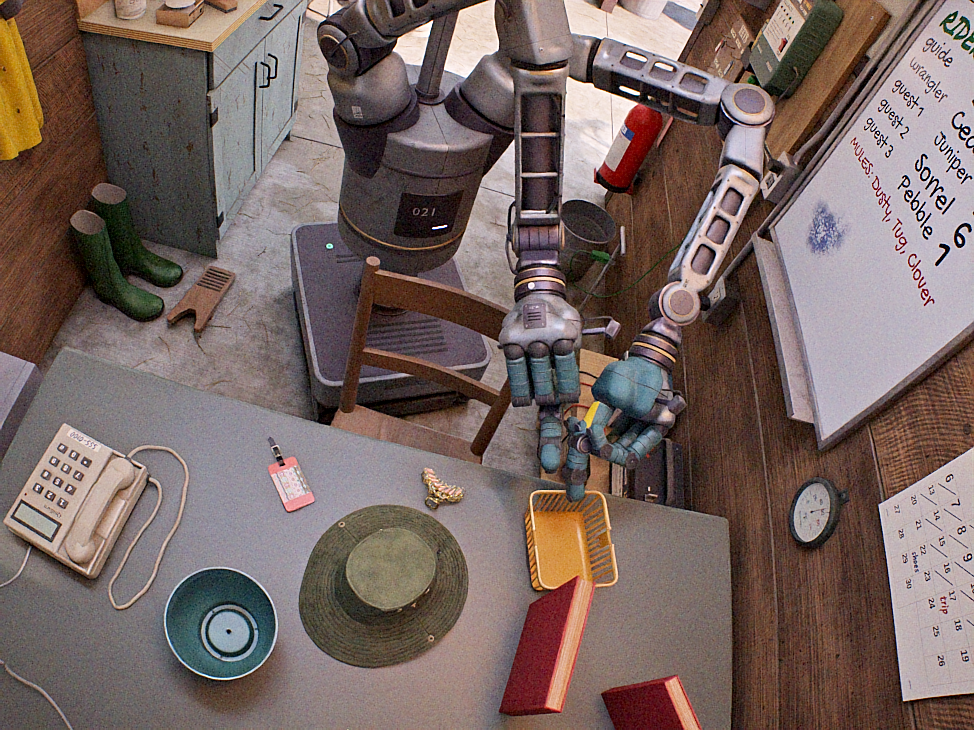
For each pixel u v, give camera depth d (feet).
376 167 4.210
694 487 4.552
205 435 3.167
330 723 2.520
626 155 7.507
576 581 2.594
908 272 2.745
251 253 7.014
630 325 6.961
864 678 2.291
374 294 3.732
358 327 3.899
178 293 6.409
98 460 2.748
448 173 4.248
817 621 2.767
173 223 6.395
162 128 5.306
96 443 2.791
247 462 3.159
